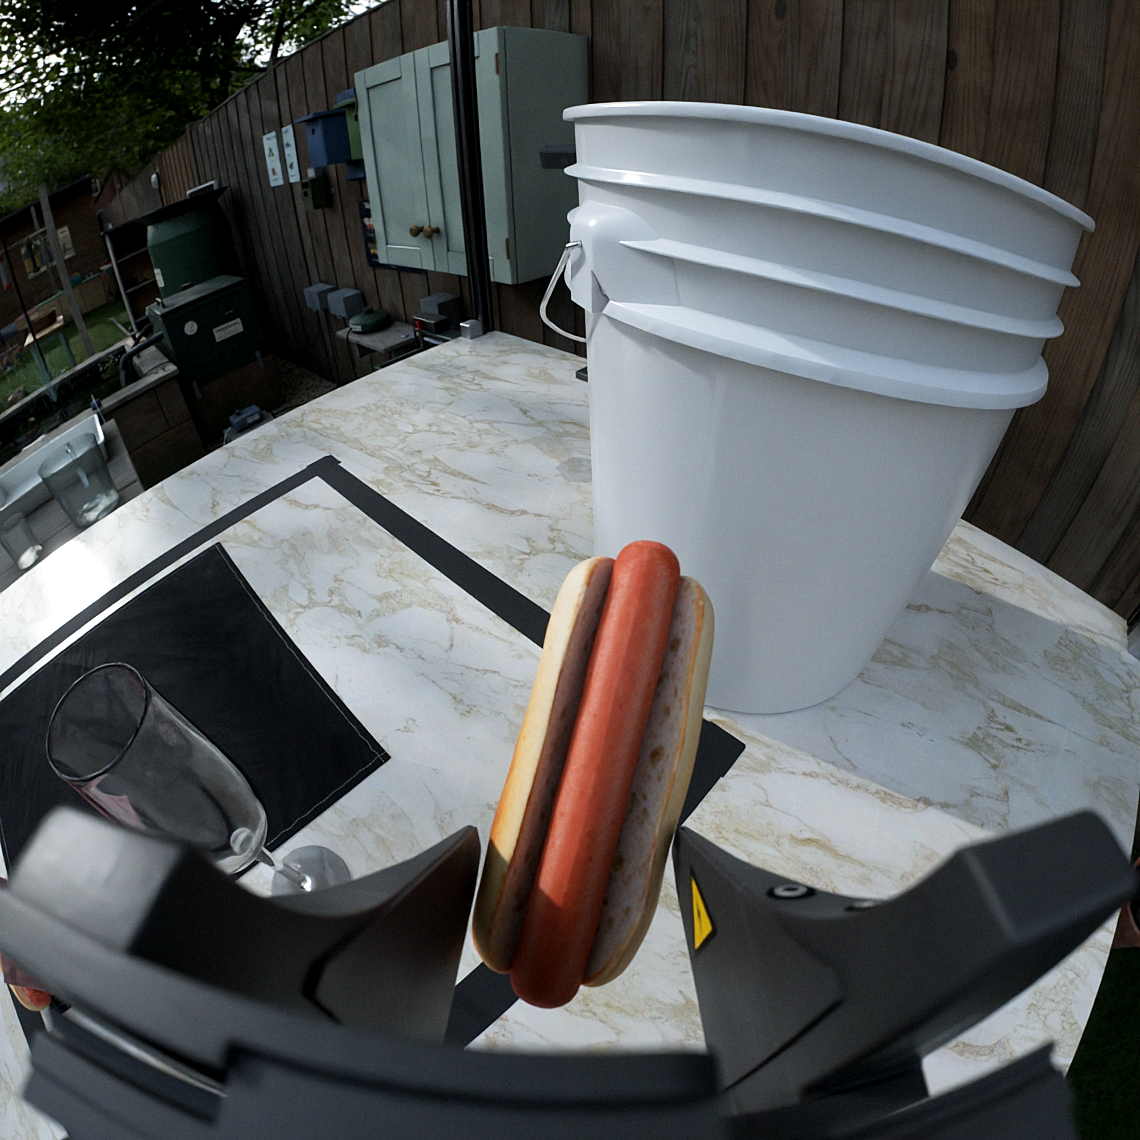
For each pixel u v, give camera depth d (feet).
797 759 1.189
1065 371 2.234
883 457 0.709
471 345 2.969
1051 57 1.150
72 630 1.492
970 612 1.482
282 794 1.138
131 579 1.671
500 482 1.982
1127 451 2.120
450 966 0.338
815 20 1.935
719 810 1.115
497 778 1.187
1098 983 0.630
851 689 1.317
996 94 1.560
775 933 0.215
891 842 1.018
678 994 0.843
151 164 11.489
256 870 1.003
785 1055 0.185
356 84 3.497
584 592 0.474
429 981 0.289
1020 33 1.177
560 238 3.946
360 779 1.176
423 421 2.336
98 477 2.746
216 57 10.142
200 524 1.882
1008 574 1.596
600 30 2.820
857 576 0.899
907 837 1.020
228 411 8.087
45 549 2.257
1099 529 2.484
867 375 0.597
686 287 0.673
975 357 0.577
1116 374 1.983
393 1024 0.224
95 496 2.587
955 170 0.403
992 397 0.592
